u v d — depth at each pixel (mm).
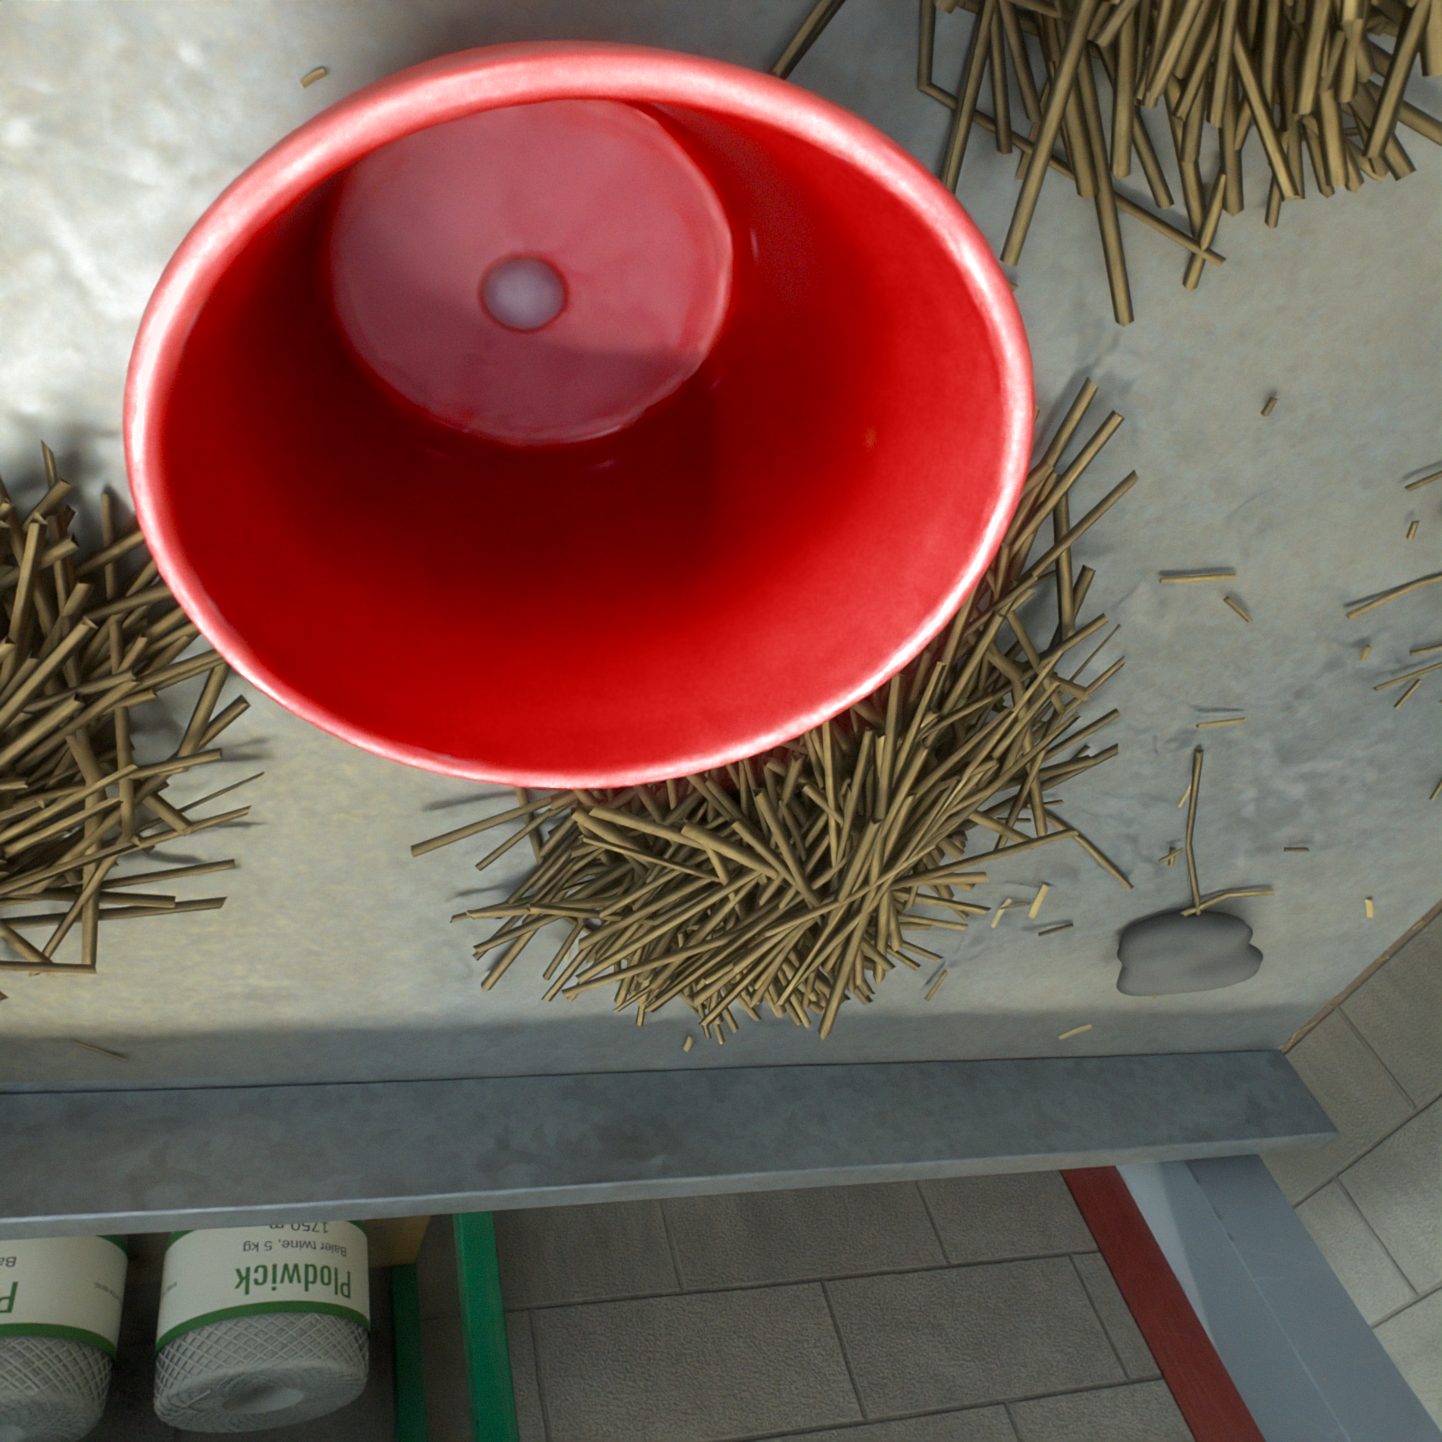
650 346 225
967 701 282
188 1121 367
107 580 235
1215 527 298
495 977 359
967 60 208
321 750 290
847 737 272
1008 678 286
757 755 285
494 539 213
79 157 191
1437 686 363
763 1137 416
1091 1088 475
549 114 194
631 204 206
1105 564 299
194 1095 375
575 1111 405
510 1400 1243
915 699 268
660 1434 1814
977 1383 2008
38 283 203
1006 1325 2109
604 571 211
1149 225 231
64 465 227
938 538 170
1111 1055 494
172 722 275
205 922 325
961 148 214
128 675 224
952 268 136
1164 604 314
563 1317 1923
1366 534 311
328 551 179
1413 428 288
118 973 332
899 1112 441
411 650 182
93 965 271
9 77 181
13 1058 349
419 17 187
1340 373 272
